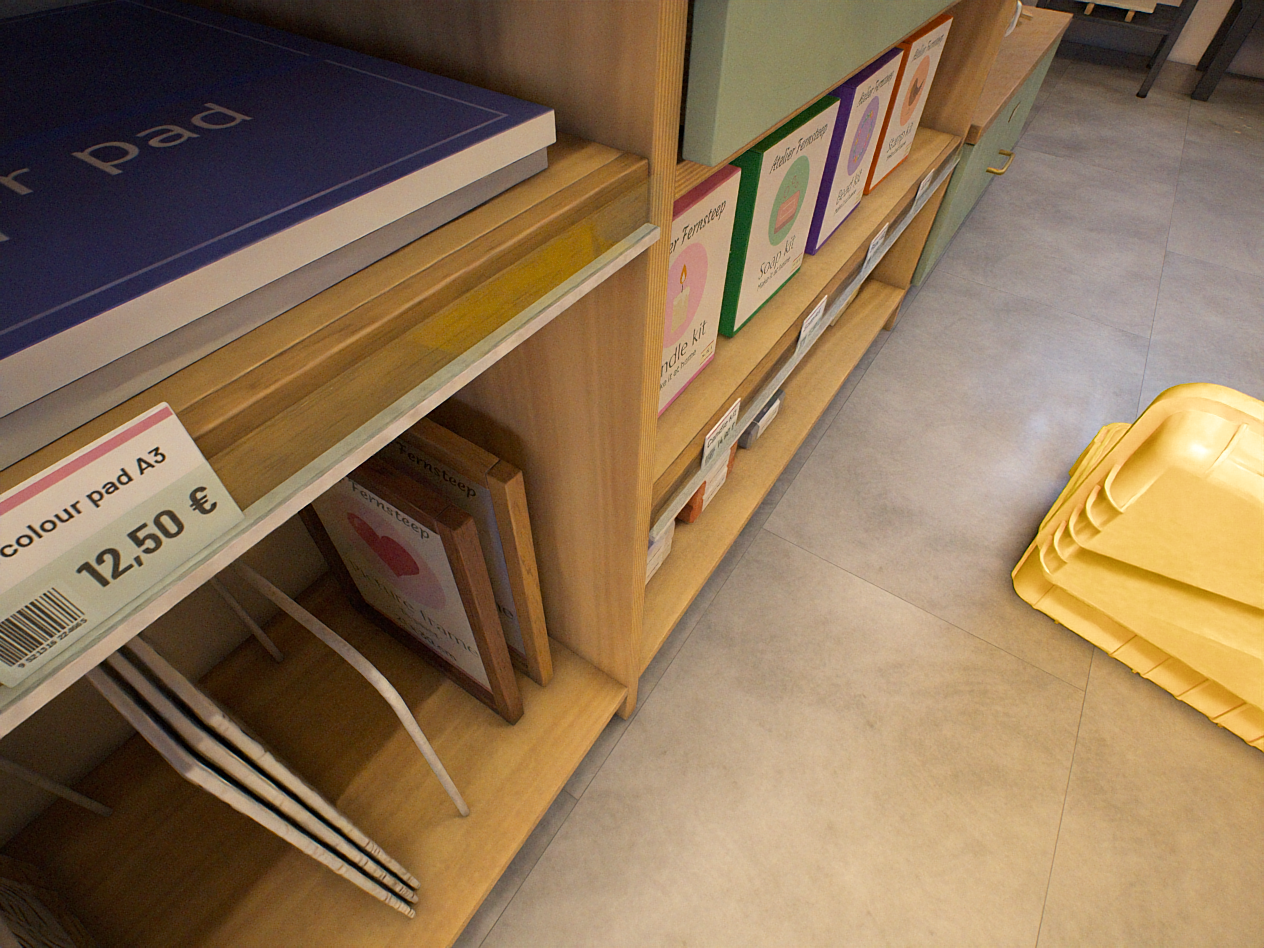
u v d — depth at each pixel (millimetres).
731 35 260
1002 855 691
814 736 771
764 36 284
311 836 403
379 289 209
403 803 618
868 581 921
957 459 1091
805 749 760
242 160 212
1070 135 2121
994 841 700
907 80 801
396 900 509
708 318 573
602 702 691
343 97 253
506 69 298
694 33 265
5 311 152
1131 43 2809
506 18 282
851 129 683
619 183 274
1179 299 1458
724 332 656
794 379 1066
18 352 143
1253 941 643
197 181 200
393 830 602
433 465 517
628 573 539
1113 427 954
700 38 265
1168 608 633
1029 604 903
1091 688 822
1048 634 873
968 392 1211
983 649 855
